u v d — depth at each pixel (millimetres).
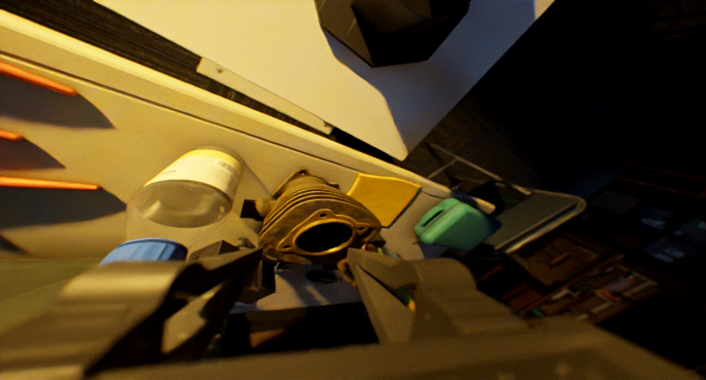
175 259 112
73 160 220
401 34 264
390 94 319
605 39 1199
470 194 984
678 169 2518
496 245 743
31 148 204
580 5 1019
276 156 290
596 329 51
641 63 1427
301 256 239
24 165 210
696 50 1532
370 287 101
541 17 994
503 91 1197
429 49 288
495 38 317
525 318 2780
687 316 2125
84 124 205
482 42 315
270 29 229
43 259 257
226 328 1817
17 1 525
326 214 209
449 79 335
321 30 244
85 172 230
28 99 183
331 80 281
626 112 1751
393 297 97
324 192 216
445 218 454
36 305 170
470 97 1149
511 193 1991
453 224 448
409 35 269
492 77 1114
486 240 793
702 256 2200
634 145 2200
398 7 199
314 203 195
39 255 270
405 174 398
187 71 710
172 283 51
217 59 230
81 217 258
